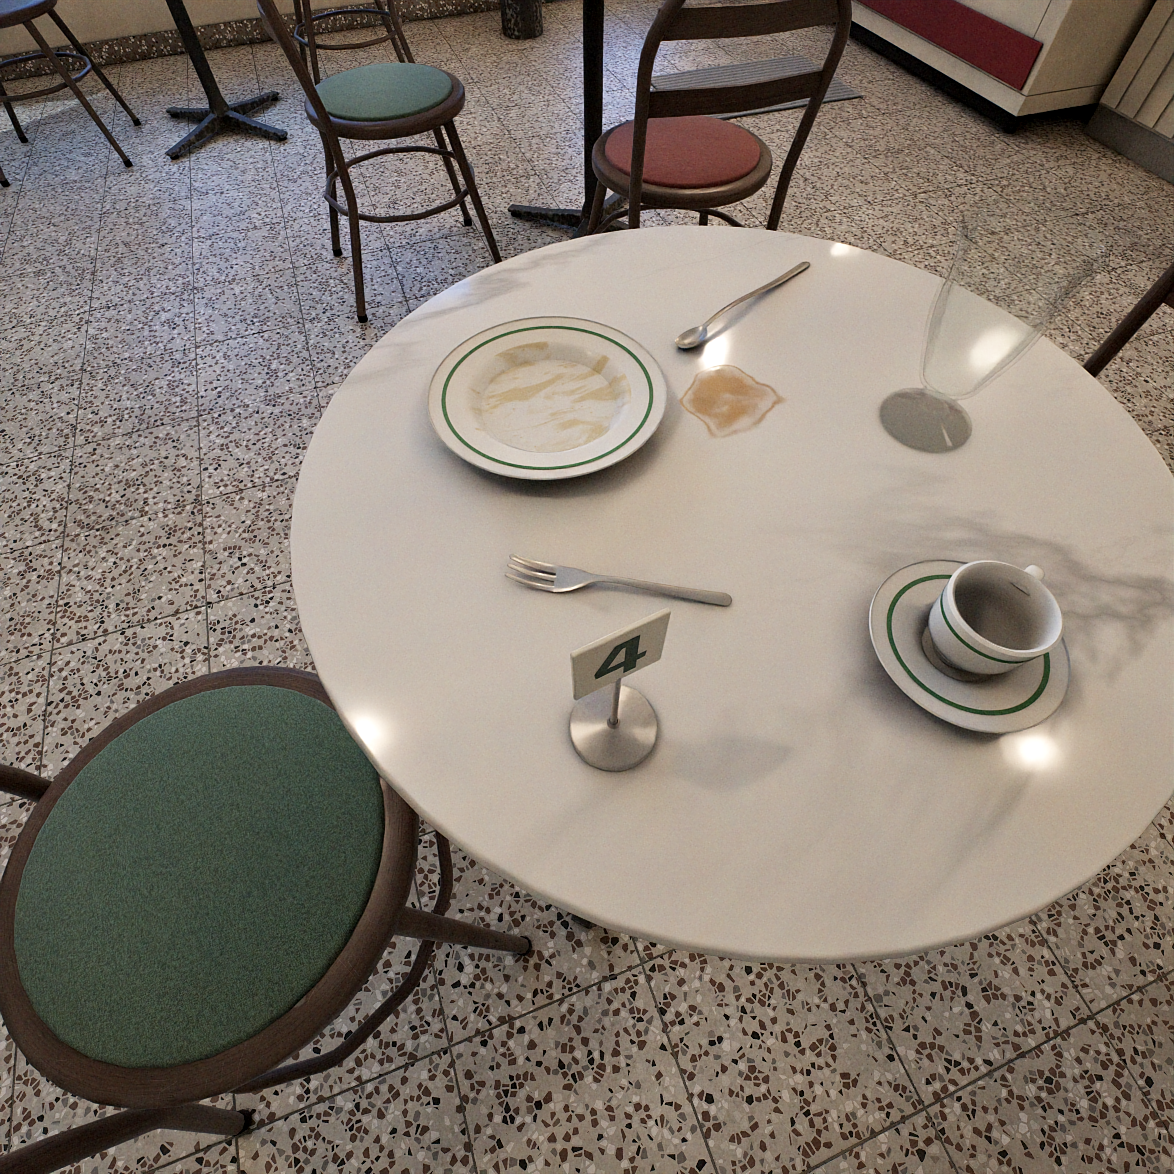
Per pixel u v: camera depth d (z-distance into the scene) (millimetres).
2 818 1043
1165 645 388
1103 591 409
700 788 343
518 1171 805
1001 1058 865
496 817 335
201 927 543
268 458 1485
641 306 577
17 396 1610
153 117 2515
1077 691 372
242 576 1305
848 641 391
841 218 2058
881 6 2661
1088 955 931
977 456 475
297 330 1747
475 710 367
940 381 521
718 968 927
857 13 2800
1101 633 393
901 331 556
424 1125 830
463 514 446
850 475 464
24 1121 829
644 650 284
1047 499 452
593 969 927
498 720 364
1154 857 1004
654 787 343
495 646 390
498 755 353
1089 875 318
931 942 302
